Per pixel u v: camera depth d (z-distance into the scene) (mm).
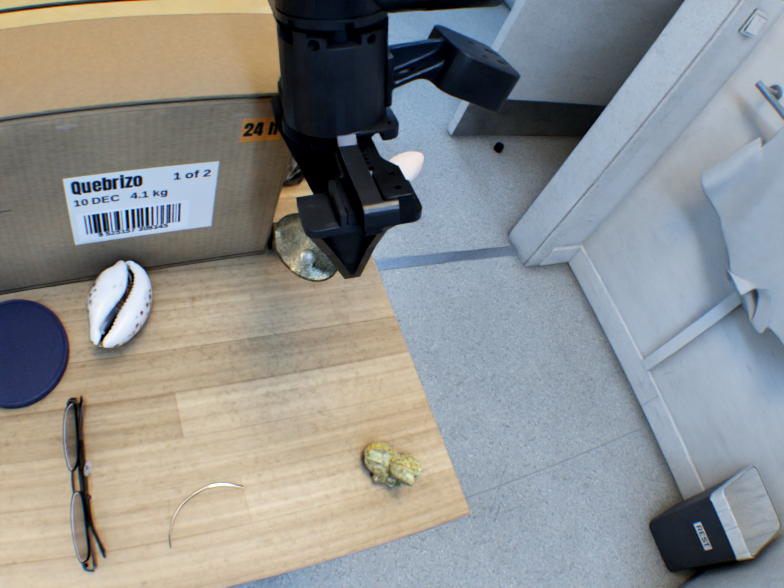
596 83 2248
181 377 451
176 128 366
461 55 278
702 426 1567
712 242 1490
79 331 437
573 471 1553
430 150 2120
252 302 514
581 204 1681
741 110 1335
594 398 1730
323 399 486
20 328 408
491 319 1763
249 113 384
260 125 399
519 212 2098
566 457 1572
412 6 253
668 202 1617
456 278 1807
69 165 348
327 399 487
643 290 1749
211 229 480
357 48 252
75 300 451
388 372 523
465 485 1422
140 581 350
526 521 1418
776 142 1153
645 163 1616
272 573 390
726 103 1374
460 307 1747
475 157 2192
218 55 382
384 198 267
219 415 445
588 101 2346
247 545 395
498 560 1331
